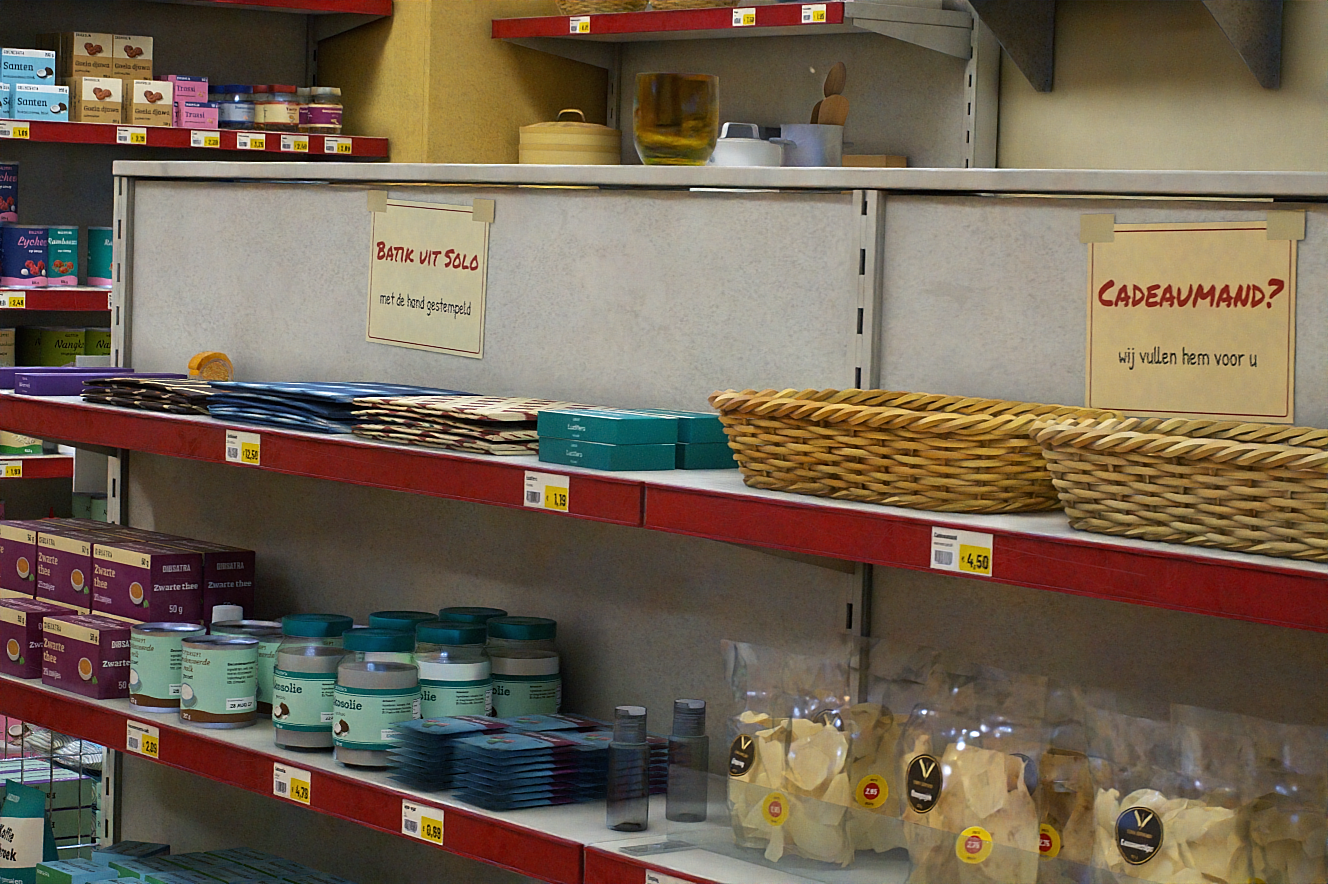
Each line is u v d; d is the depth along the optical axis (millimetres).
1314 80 5176
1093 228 2494
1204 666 2414
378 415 3015
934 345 2641
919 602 2660
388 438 2907
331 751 2955
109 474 3728
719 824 2657
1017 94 5709
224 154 6485
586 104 6517
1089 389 2501
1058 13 5626
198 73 6434
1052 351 2534
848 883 2434
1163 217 2439
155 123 6068
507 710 2962
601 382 2998
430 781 2761
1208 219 2403
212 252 3555
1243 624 2383
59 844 3855
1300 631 2340
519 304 3099
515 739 2716
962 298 2614
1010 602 2576
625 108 6514
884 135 5903
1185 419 2363
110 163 6327
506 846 2637
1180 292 2425
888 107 5893
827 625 2751
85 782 3871
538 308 3075
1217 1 5142
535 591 3086
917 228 2654
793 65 6102
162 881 3196
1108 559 2166
